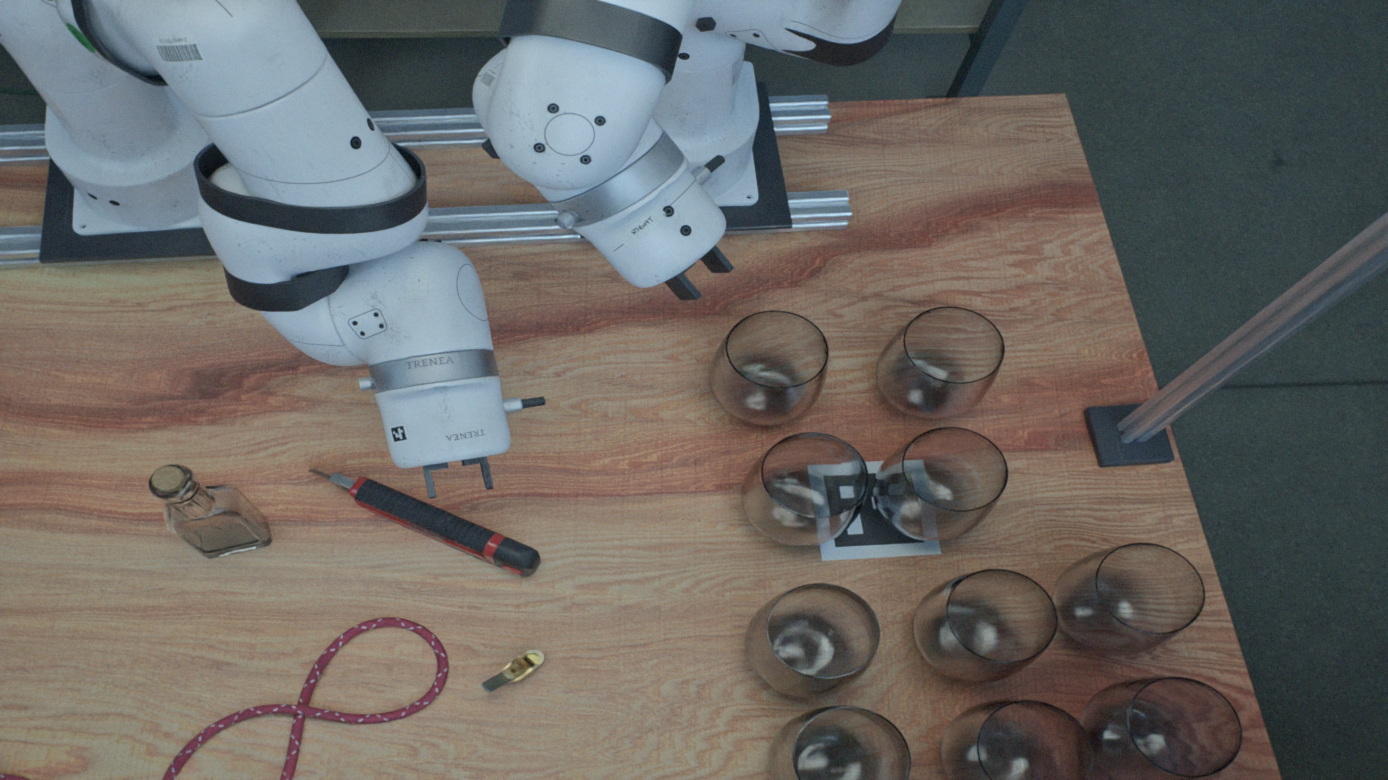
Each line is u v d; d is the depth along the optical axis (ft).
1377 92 7.611
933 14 6.749
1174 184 7.226
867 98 7.367
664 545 3.159
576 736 2.945
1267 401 6.650
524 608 3.069
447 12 6.563
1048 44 7.624
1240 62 7.651
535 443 3.258
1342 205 7.231
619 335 3.408
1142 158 7.294
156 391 3.259
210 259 3.436
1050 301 3.534
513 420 3.282
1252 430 6.570
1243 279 6.973
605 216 2.170
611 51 1.875
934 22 6.725
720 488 3.234
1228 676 3.097
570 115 1.913
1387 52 7.754
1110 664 3.093
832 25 2.627
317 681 2.965
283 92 2.013
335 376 3.307
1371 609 6.182
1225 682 3.090
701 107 3.105
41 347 3.294
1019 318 3.504
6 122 6.949
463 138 3.609
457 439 2.483
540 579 3.103
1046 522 3.245
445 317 2.447
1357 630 6.131
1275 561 6.262
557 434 3.272
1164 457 3.302
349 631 2.994
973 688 3.048
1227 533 6.312
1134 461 3.294
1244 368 2.804
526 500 3.189
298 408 3.262
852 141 3.734
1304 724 5.916
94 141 3.023
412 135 3.549
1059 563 3.199
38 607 3.002
